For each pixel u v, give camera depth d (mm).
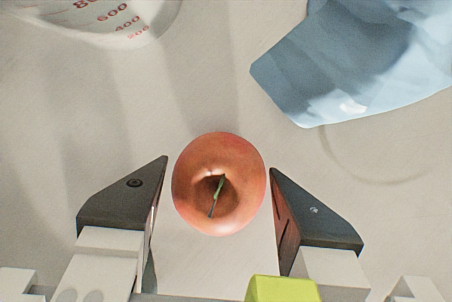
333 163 204
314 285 91
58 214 205
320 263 104
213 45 217
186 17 220
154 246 201
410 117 207
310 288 90
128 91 215
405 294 102
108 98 214
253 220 201
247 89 212
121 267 96
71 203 206
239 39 217
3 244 204
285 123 209
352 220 199
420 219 198
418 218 198
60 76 217
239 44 217
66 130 212
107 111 213
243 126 209
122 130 211
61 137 212
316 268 102
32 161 210
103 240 100
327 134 207
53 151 211
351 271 103
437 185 201
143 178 135
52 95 216
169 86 214
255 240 200
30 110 215
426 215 199
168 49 218
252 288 88
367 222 199
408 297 100
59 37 221
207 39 218
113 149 210
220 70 215
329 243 109
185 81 214
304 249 108
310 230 112
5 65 219
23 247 203
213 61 216
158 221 203
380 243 197
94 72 217
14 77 218
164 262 199
